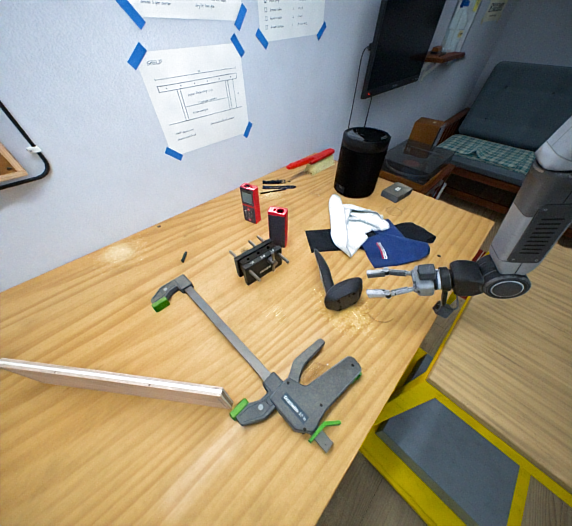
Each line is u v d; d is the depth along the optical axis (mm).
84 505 315
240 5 579
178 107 597
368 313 515
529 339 439
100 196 580
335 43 848
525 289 362
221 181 808
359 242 644
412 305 531
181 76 567
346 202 812
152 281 566
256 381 418
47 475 335
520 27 2062
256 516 309
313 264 612
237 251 640
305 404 367
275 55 710
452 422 889
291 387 384
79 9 414
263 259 538
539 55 2069
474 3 1434
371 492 937
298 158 1036
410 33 1002
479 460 817
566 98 1911
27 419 378
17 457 347
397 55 1018
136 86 519
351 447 358
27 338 468
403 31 960
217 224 719
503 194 2470
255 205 674
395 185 846
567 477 312
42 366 342
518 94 2064
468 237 694
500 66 2086
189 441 360
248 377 422
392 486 869
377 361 445
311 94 893
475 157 1986
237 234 689
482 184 2608
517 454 343
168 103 577
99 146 528
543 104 1998
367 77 959
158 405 392
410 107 1590
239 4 576
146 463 343
